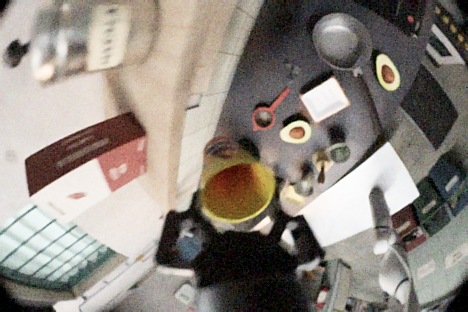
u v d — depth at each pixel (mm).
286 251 99
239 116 593
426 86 444
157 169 160
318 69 371
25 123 77
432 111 467
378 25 195
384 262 184
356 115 360
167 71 89
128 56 77
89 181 98
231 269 82
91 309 396
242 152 170
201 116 526
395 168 422
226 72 477
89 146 95
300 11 306
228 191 215
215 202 180
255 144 608
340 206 652
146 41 77
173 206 221
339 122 401
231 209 180
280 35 379
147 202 557
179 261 86
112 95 166
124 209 436
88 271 438
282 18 346
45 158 62
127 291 1081
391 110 283
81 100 166
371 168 499
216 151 183
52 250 229
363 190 551
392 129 788
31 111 82
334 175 474
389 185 458
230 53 422
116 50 64
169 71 88
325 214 722
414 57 162
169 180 163
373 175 501
